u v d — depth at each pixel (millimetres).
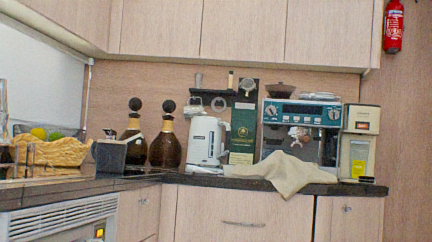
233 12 2698
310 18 2660
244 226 2316
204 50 2703
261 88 2991
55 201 1255
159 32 2729
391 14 2900
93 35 2540
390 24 2899
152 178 2114
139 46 2736
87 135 3073
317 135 2728
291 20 2669
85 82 3089
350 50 2634
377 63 2620
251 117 2852
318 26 2654
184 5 2724
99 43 2623
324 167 2579
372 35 2627
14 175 1328
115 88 3071
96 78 3084
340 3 2650
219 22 2702
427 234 2916
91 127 3073
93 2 2512
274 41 2671
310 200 2295
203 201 2338
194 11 2718
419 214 2925
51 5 2094
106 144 1934
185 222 2341
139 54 2734
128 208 1883
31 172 1511
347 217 2396
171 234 2344
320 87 2961
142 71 3061
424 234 2918
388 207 2943
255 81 2993
